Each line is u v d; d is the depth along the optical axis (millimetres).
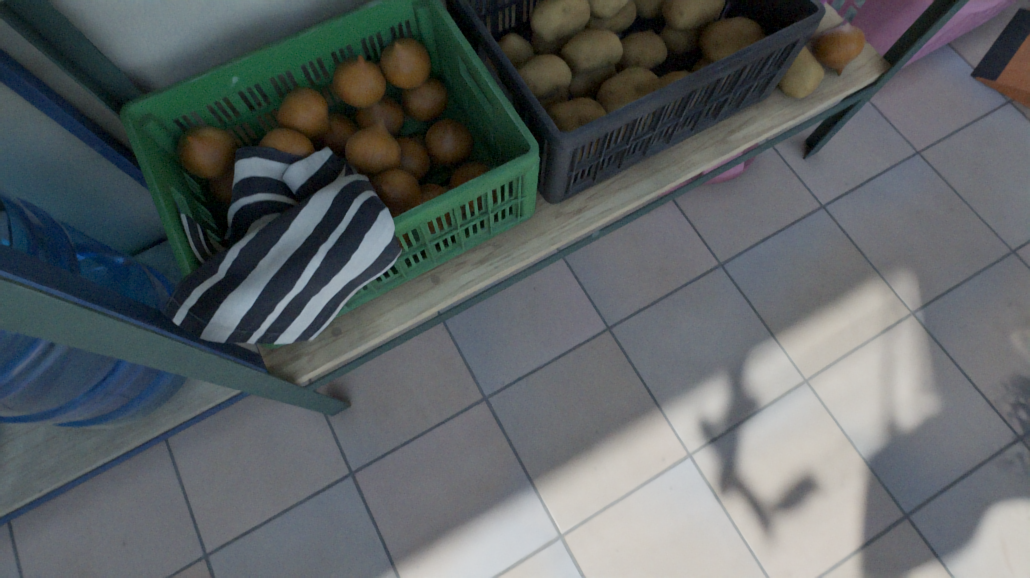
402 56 686
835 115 984
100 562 830
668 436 892
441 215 614
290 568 827
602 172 750
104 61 624
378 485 866
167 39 665
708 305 965
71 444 838
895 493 864
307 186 633
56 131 696
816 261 994
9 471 825
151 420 850
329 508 855
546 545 840
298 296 564
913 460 880
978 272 989
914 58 1097
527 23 831
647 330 950
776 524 848
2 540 840
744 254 998
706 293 973
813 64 781
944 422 900
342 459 879
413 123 792
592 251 999
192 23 663
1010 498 862
